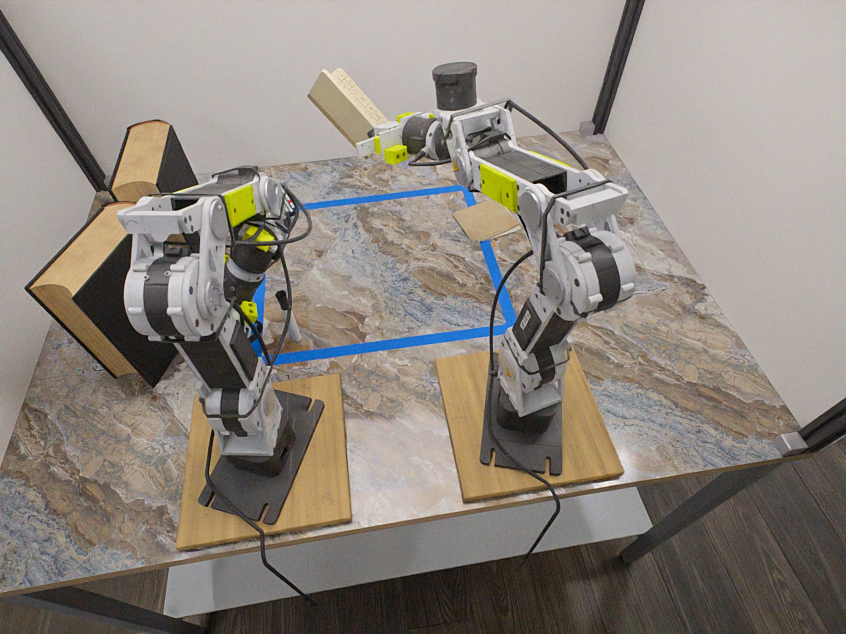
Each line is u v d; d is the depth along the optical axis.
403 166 1.296
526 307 0.623
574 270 0.501
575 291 0.512
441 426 0.861
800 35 0.749
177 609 1.282
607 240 0.517
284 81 1.144
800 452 0.813
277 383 0.900
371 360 0.944
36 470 0.833
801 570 1.509
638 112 1.183
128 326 0.826
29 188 1.010
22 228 0.972
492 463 0.803
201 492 0.776
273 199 0.722
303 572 1.325
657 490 1.656
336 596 1.494
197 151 1.245
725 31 0.889
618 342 0.955
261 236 0.708
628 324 0.980
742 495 1.641
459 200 1.211
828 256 0.751
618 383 0.903
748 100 0.858
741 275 0.929
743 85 0.865
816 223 0.763
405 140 0.789
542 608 1.463
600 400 0.883
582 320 0.541
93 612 0.956
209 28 1.037
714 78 0.929
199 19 1.022
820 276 0.769
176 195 0.549
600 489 0.803
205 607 1.283
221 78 1.118
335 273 1.079
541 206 0.509
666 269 1.062
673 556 1.538
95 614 0.965
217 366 0.629
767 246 0.860
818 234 0.762
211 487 0.757
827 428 0.760
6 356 0.884
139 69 1.078
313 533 0.762
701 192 1.005
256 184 0.681
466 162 0.657
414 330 0.983
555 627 1.434
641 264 1.073
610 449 0.812
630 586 1.492
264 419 0.701
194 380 0.928
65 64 1.050
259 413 0.695
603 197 0.485
